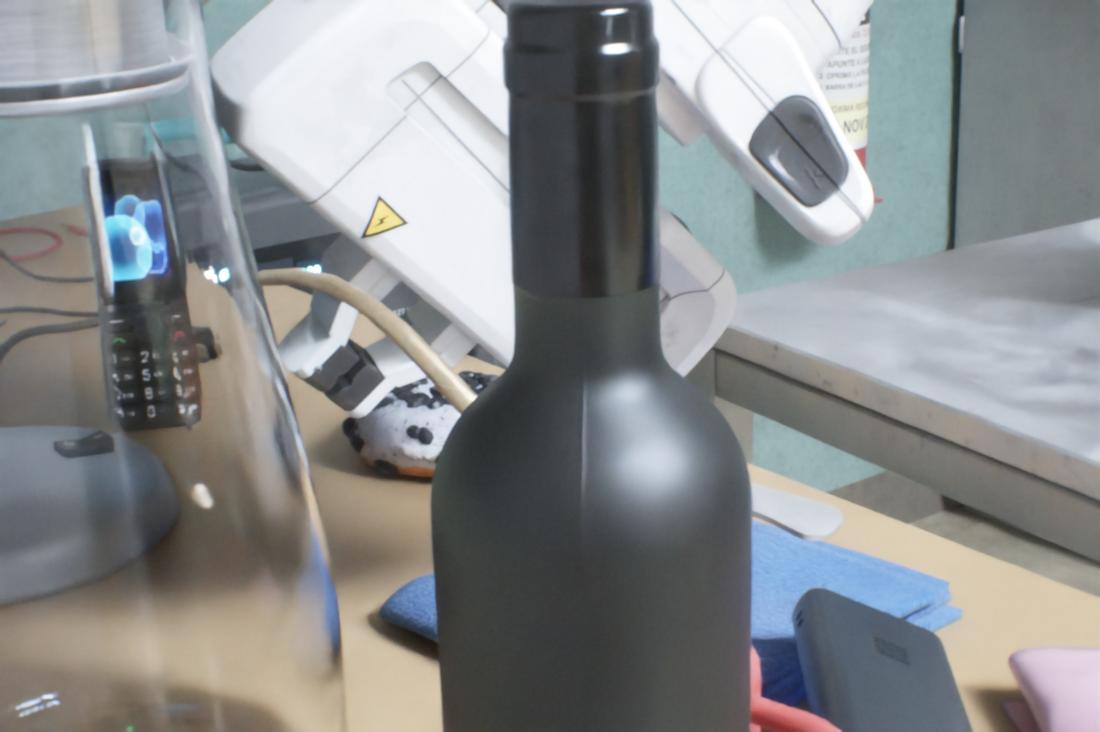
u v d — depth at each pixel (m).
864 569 0.668
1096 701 0.552
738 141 0.541
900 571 0.674
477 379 0.838
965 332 0.864
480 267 0.571
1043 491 0.729
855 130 2.289
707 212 2.347
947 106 2.591
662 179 2.286
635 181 0.336
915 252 2.621
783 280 2.464
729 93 0.537
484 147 0.550
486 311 0.581
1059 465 0.716
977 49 2.533
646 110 0.335
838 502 0.765
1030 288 0.932
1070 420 0.744
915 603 0.640
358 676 0.628
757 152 0.541
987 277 0.955
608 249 0.337
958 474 0.769
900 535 0.730
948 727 0.542
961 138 2.589
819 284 0.951
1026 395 0.775
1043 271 0.963
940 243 2.651
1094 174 2.423
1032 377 0.798
